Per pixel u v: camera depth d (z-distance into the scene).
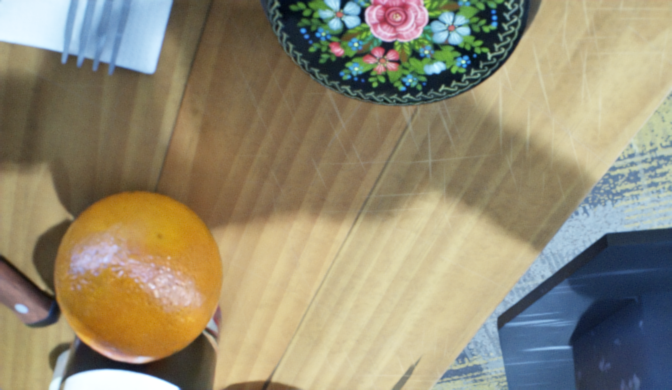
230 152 0.402
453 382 1.911
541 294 0.471
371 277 0.473
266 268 0.467
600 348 0.480
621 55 0.359
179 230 0.392
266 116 0.385
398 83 0.306
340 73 0.303
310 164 0.409
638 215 1.504
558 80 0.370
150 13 0.337
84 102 0.376
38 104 0.376
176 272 0.385
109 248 0.376
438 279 0.474
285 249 0.455
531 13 0.297
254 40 0.353
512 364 0.519
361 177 0.415
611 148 0.400
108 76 0.365
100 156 0.402
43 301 0.478
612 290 0.465
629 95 0.375
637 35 0.350
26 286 0.468
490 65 0.302
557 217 0.436
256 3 0.339
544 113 0.384
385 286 0.479
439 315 0.499
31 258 0.459
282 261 0.463
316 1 0.279
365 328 0.509
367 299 0.488
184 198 0.425
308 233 0.446
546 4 0.340
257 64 0.363
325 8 0.280
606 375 0.468
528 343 0.503
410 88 0.309
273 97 0.377
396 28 0.286
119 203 0.389
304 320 0.503
